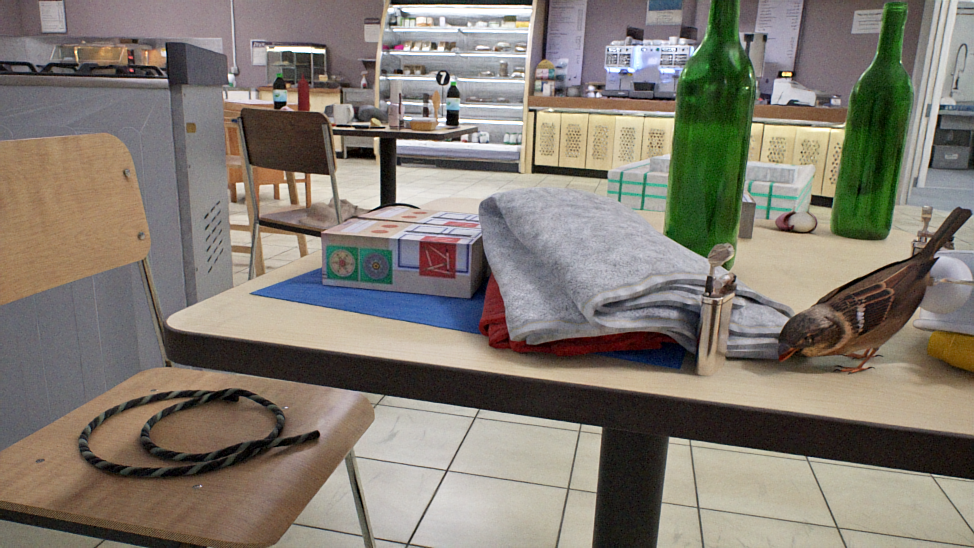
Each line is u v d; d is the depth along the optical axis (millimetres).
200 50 1500
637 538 786
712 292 434
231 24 9404
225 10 9375
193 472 838
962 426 383
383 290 600
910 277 441
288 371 474
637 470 764
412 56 8665
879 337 445
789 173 3291
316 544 1420
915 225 5446
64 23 9953
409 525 1493
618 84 7539
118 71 1570
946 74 10609
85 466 849
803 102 6456
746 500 1626
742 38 6704
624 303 448
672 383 429
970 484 1720
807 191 3868
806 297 627
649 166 3606
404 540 1443
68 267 981
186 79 1355
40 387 1445
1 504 772
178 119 1389
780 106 6267
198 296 1502
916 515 1583
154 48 9739
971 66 10504
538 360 459
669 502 1609
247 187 3116
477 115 8664
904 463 384
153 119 1363
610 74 7568
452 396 446
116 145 1071
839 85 6815
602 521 801
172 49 1336
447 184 6859
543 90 7770
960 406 408
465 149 7999
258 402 1022
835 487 1691
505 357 462
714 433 408
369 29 9002
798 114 6151
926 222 621
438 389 448
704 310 433
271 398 1053
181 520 750
